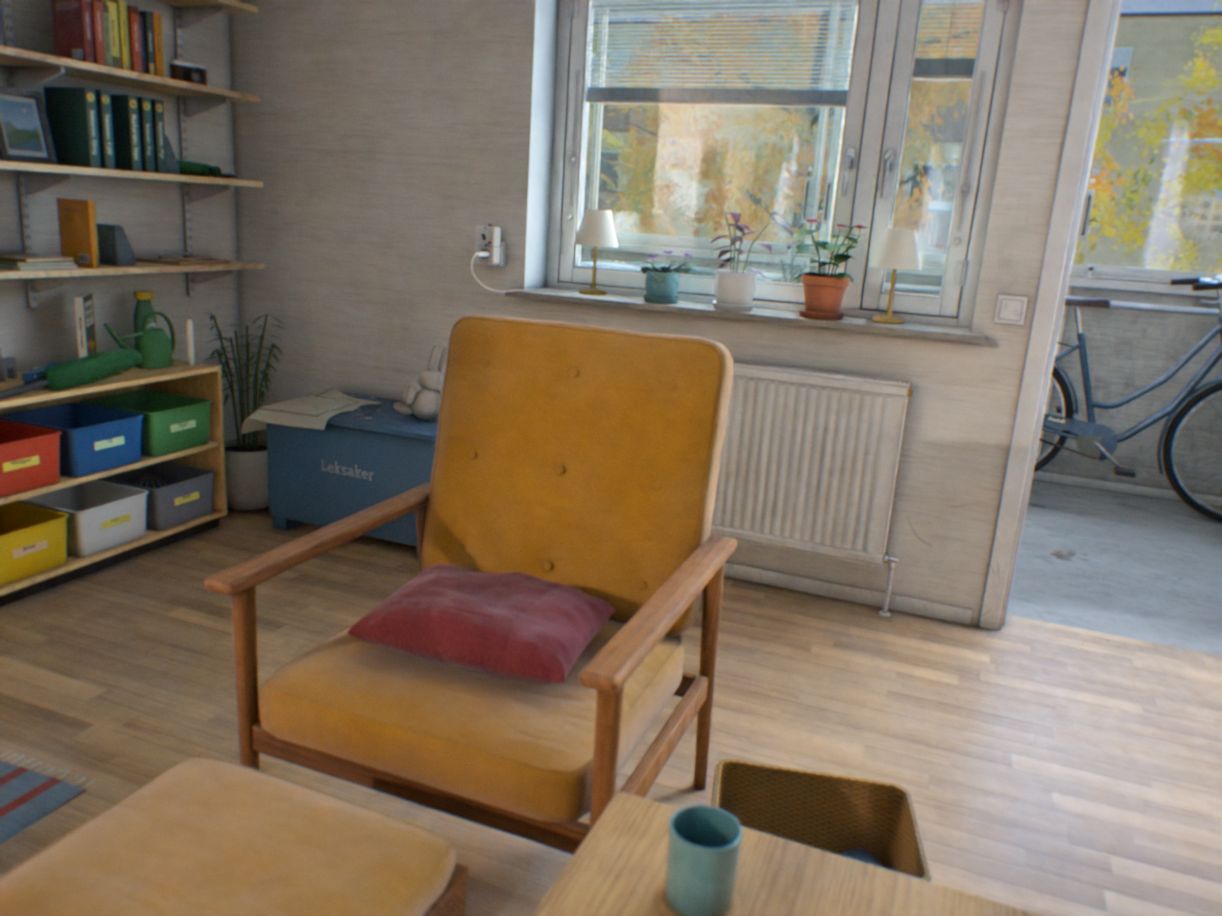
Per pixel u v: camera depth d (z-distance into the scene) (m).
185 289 3.588
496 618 1.597
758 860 1.144
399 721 1.504
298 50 3.500
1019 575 3.485
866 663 2.697
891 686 2.570
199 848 1.162
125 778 1.963
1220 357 4.190
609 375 1.875
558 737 1.461
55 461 2.779
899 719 2.398
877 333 2.935
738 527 3.149
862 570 3.114
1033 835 1.963
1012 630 2.989
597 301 3.184
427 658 1.617
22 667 2.382
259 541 3.347
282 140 3.611
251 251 3.779
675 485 1.836
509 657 1.556
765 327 3.063
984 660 2.764
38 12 2.892
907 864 1.646
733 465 3.107
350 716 1.525
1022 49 2.626
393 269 3.547
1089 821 2.023
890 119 2.959
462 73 3.273
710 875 1.014
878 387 2.877
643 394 1.854
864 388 2.893
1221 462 4.579
